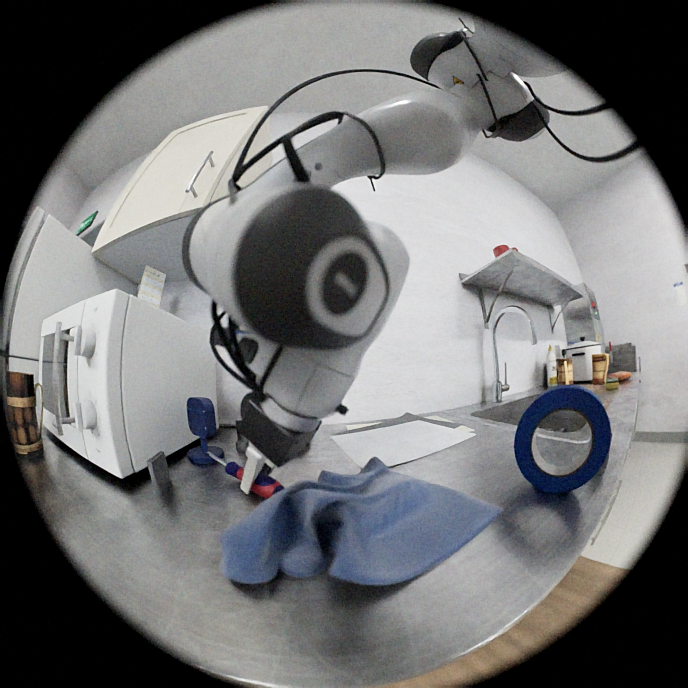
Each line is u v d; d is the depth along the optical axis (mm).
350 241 81
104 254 238
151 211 253
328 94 653
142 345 196
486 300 789
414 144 121
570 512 70
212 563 72
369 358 653
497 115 89
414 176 828
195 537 94
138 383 182
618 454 79
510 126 90
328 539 130
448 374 702
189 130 297
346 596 67
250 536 90
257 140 431
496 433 350
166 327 259
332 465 307
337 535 136
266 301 75
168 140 268
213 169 295
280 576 81
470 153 1075
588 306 729
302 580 80
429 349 698
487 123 109
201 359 391
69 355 92
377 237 130
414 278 723
